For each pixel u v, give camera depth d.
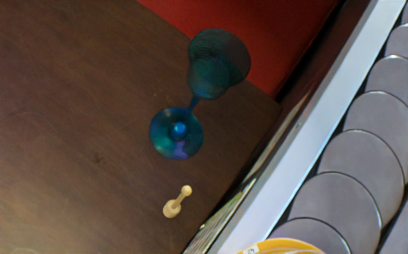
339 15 1.371
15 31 0.989
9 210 0.922
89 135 0.950
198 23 1.313
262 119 0.962
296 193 0.617
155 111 0.961
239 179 1.070
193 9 1.321
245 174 1.027
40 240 0.912
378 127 0.631
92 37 0.989
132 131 0.953
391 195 0.613
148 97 0.966
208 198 0.930
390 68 0.649
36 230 0.916
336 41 1.022
